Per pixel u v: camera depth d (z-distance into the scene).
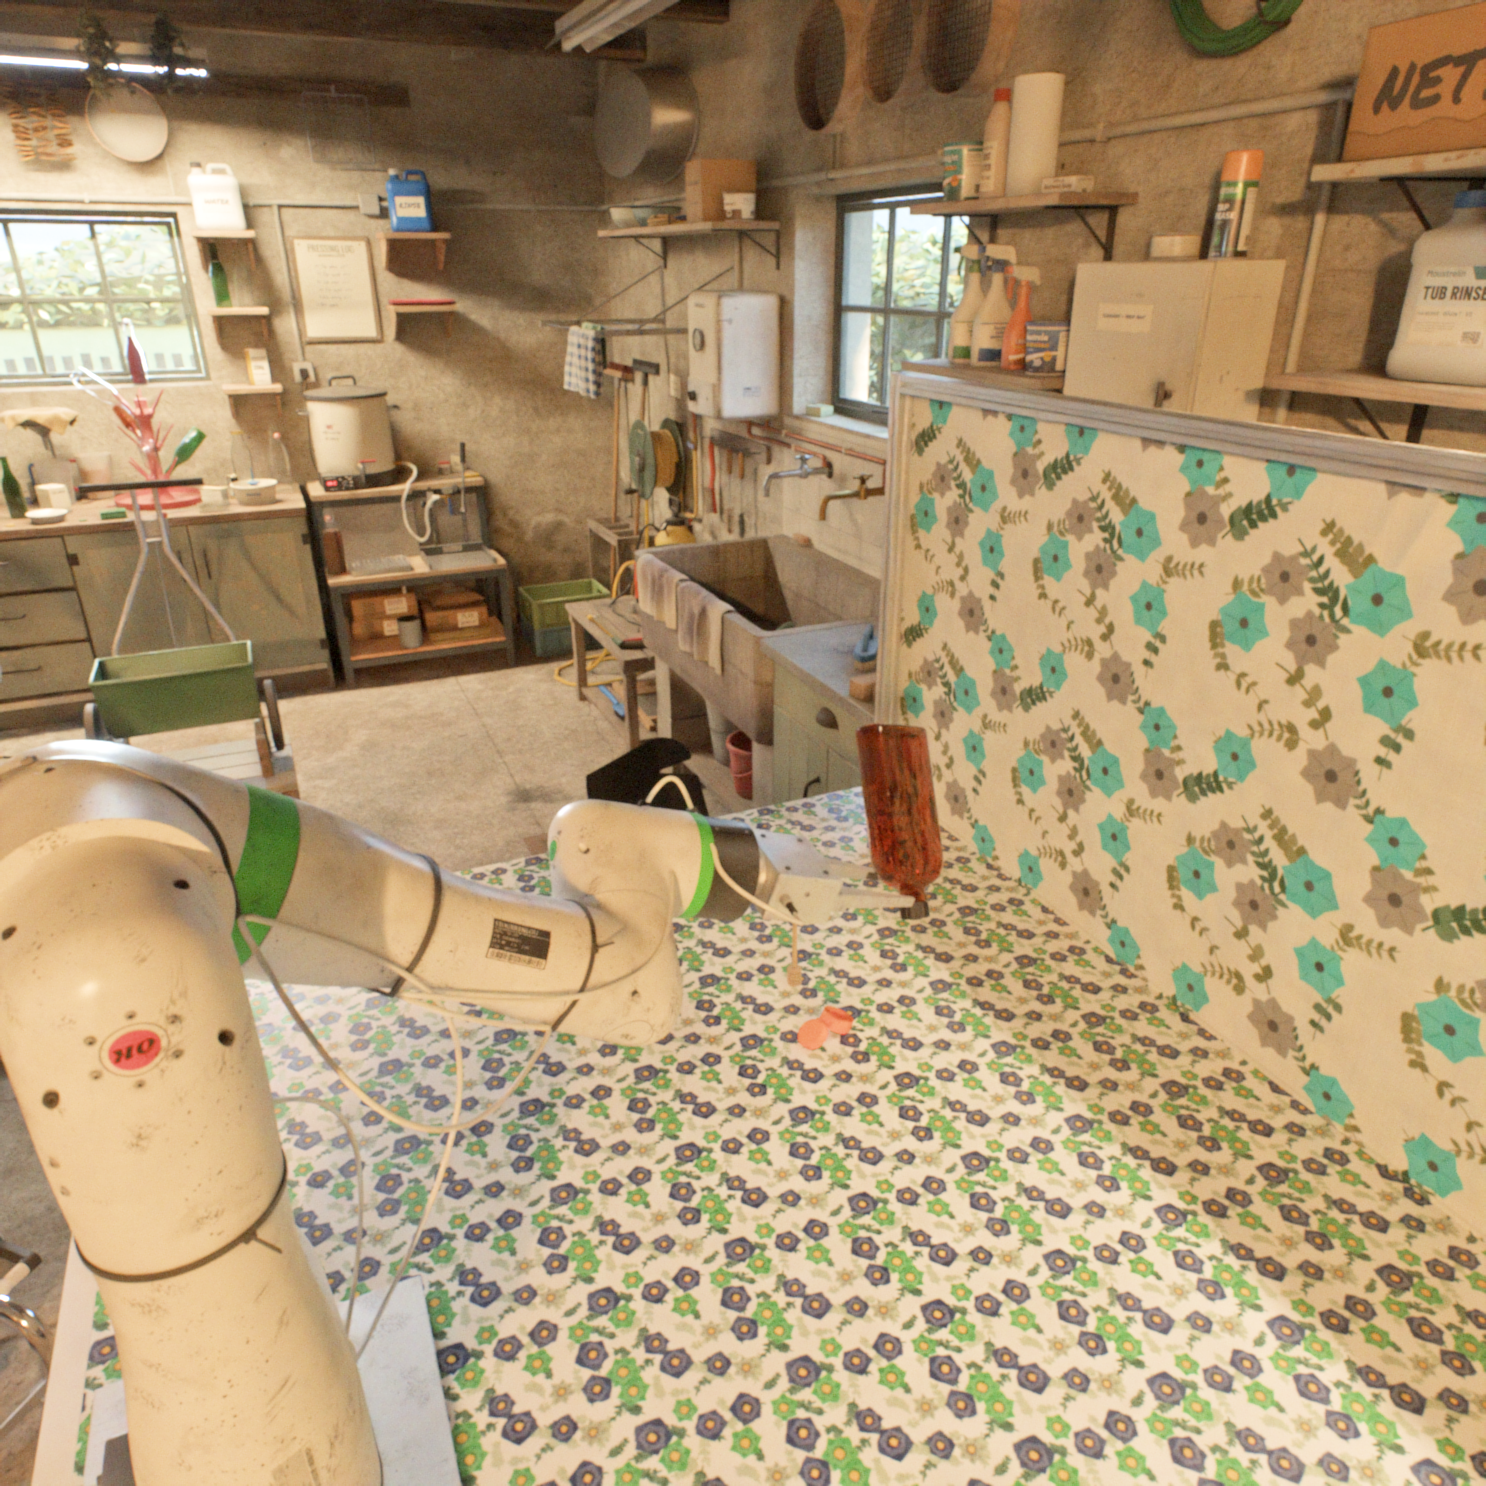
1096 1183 1.202
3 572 4.368
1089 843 1.591
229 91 4.592
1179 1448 0.939
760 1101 1.321
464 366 5.372
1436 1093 1.150
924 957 1.591
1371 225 1.861
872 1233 1.142
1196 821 1.391
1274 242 2.032
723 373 3.828
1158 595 1.384
